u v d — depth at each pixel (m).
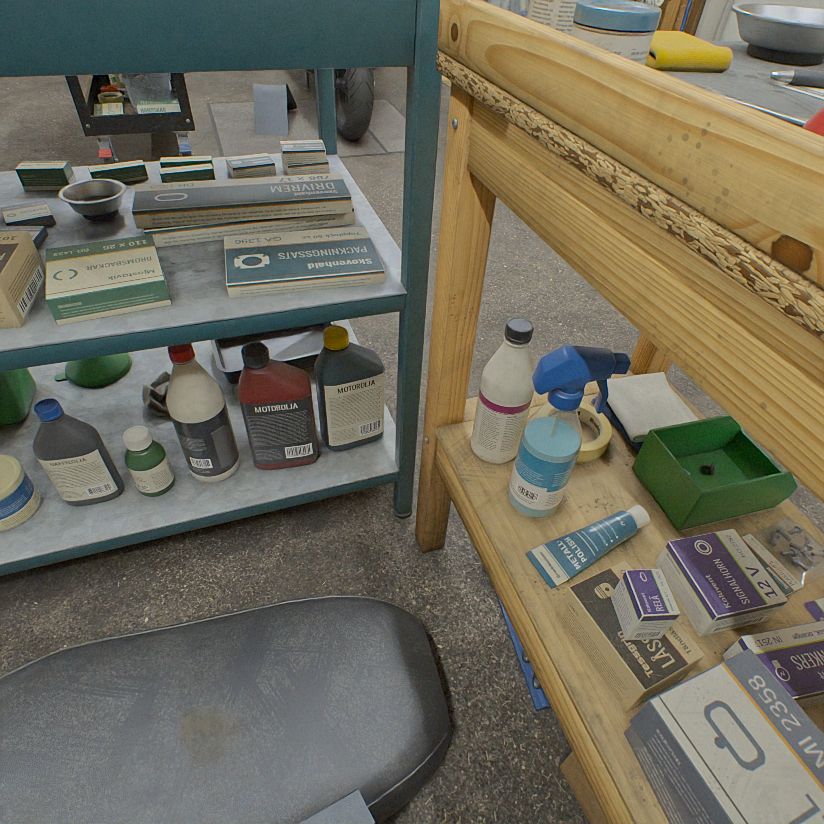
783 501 0.721
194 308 0.675
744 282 0.256
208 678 0.773
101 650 0.792
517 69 0.398
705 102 0.258
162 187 0.801
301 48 0.510
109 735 0.710
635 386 0.830
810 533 0.686
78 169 0.963
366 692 0.752
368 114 2.396
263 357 0.817
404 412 0.877
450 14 0.478
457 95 0.518
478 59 0.448
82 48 0.459
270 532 1.034
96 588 0.937
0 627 0.882
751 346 0.276
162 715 0.735
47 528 0.856
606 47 0.389
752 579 0.584
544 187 0.421
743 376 0.284
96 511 0.883
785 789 0.398
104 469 0.857
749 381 0.281
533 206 0.441
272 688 0.761
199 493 0.918
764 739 0.421
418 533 1.010
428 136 0.599
